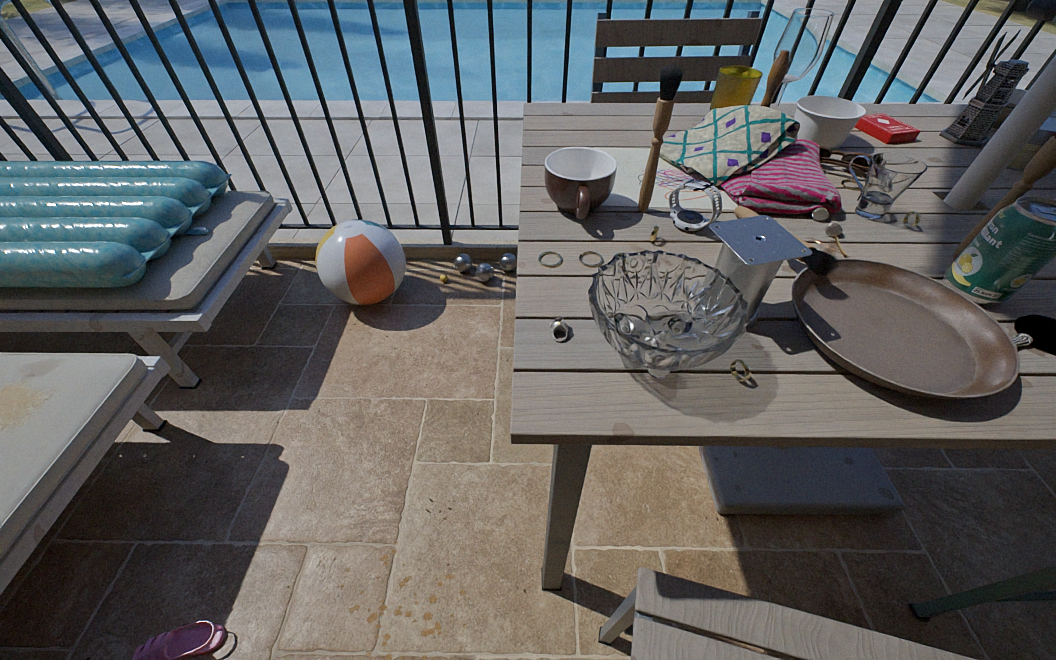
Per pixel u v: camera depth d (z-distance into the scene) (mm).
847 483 1060
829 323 487
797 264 571
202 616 924
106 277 1057
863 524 1053
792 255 418
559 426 403
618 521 1059
